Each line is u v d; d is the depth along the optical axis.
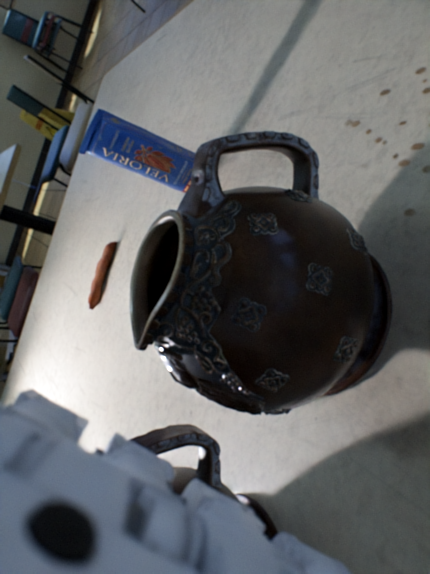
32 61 2.435
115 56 4.546
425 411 0.196
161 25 0.697
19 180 6.495
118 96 0.802
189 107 0.513
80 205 0.822
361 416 0.222
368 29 0.293
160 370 0.405
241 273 0.178
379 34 0.284
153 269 0.229
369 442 0.214
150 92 0.650
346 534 0.212
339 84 0.303
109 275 0.587
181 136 0.509
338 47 0.315
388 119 0.259
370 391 0.221
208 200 0.199
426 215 0.221
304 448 0.246
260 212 0.190
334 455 0.229
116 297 0.545
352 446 0.221
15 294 3.176
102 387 0.506
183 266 0.182
